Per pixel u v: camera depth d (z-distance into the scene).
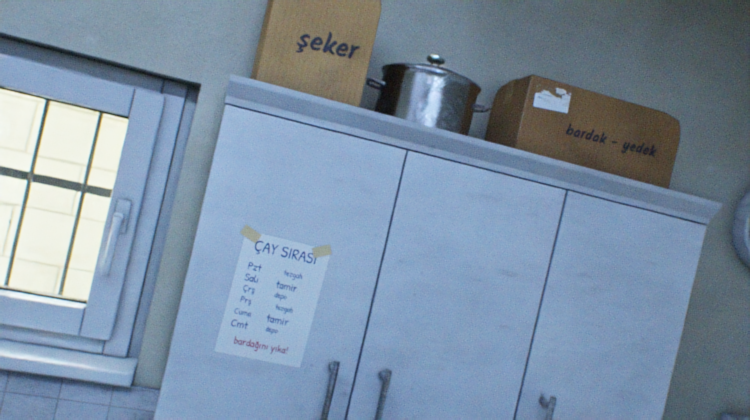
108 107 1.304
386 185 1.089
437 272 1.120
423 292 1.116
